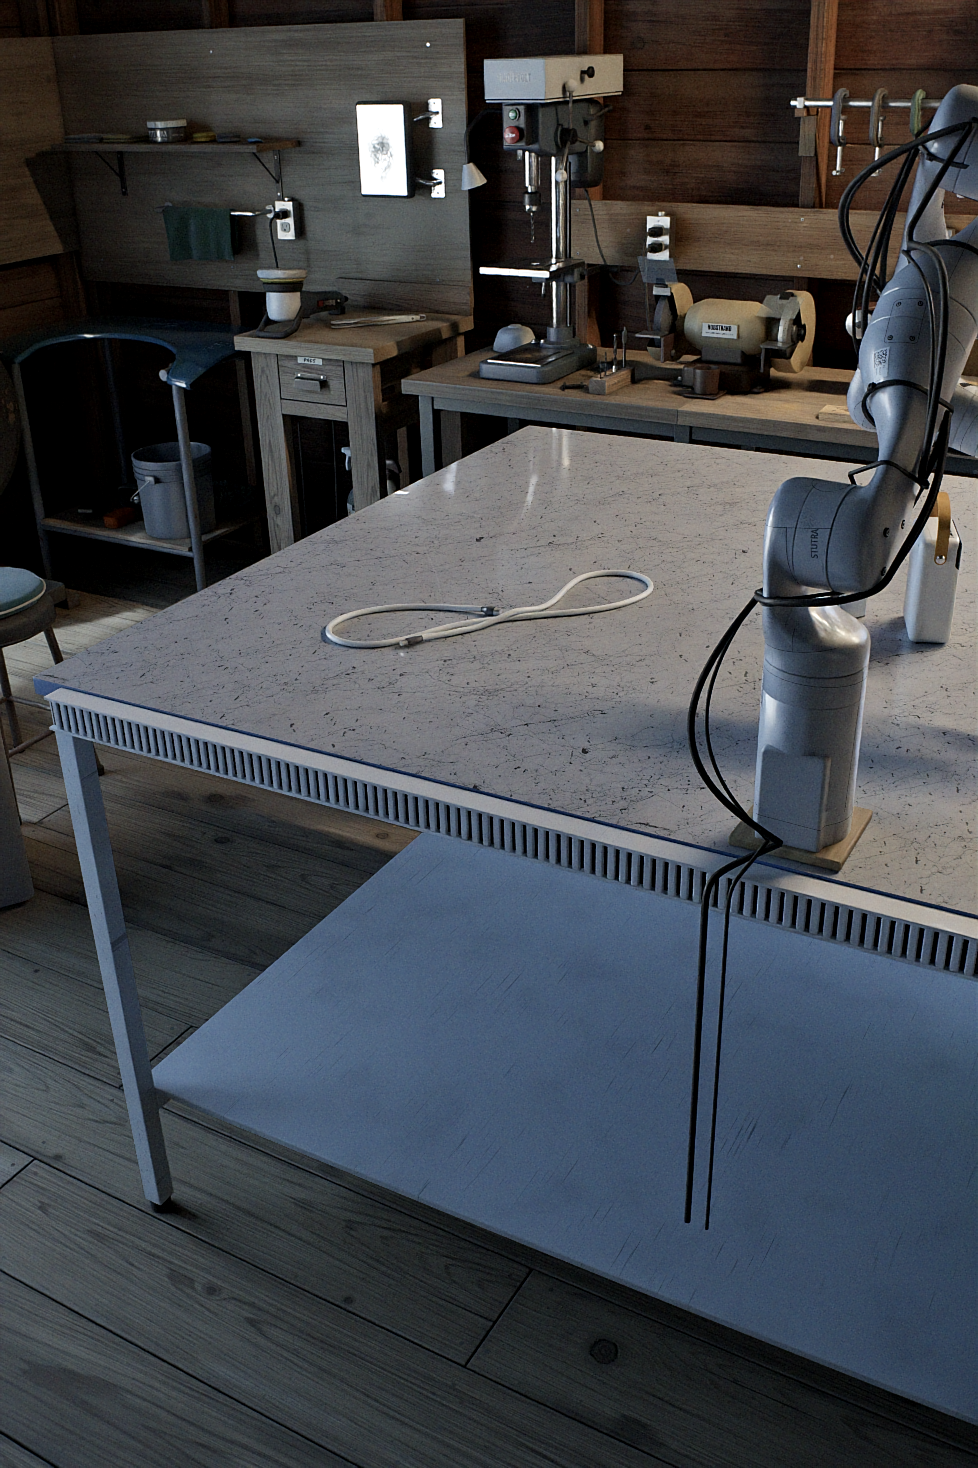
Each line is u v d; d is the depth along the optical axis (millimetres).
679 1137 1888
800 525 1152
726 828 1331
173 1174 2161
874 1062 2012
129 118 4236
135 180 4322
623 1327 1883
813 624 1202
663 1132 1897
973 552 1996
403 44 3686
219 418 4682
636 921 2347
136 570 4628
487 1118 1931
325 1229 2054
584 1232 1742
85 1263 2005
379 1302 1932
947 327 1100
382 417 3686
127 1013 1917
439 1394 1797
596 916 2363
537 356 3475
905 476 1152
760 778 1265
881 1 3158
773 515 1166
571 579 1938
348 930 2345
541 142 3213
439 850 2566
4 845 2766
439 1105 1957
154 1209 2088
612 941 2297
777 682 1222
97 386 4758
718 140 3477
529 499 2270
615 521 2159
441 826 1416
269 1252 2017
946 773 1415
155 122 4006
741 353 3258
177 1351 1865
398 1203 2097
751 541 2060
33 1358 1858
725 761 1451
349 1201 2103
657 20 3428
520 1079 2001
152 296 4610
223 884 2903
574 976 2216
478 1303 1926
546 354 3493
